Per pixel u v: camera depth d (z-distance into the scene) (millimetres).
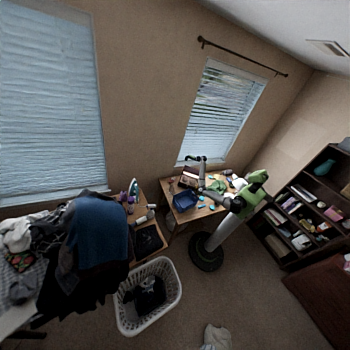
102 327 1322
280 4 668
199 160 1514
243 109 1851
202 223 2438
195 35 1081
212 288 1770
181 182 1883
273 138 2401
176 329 1430
